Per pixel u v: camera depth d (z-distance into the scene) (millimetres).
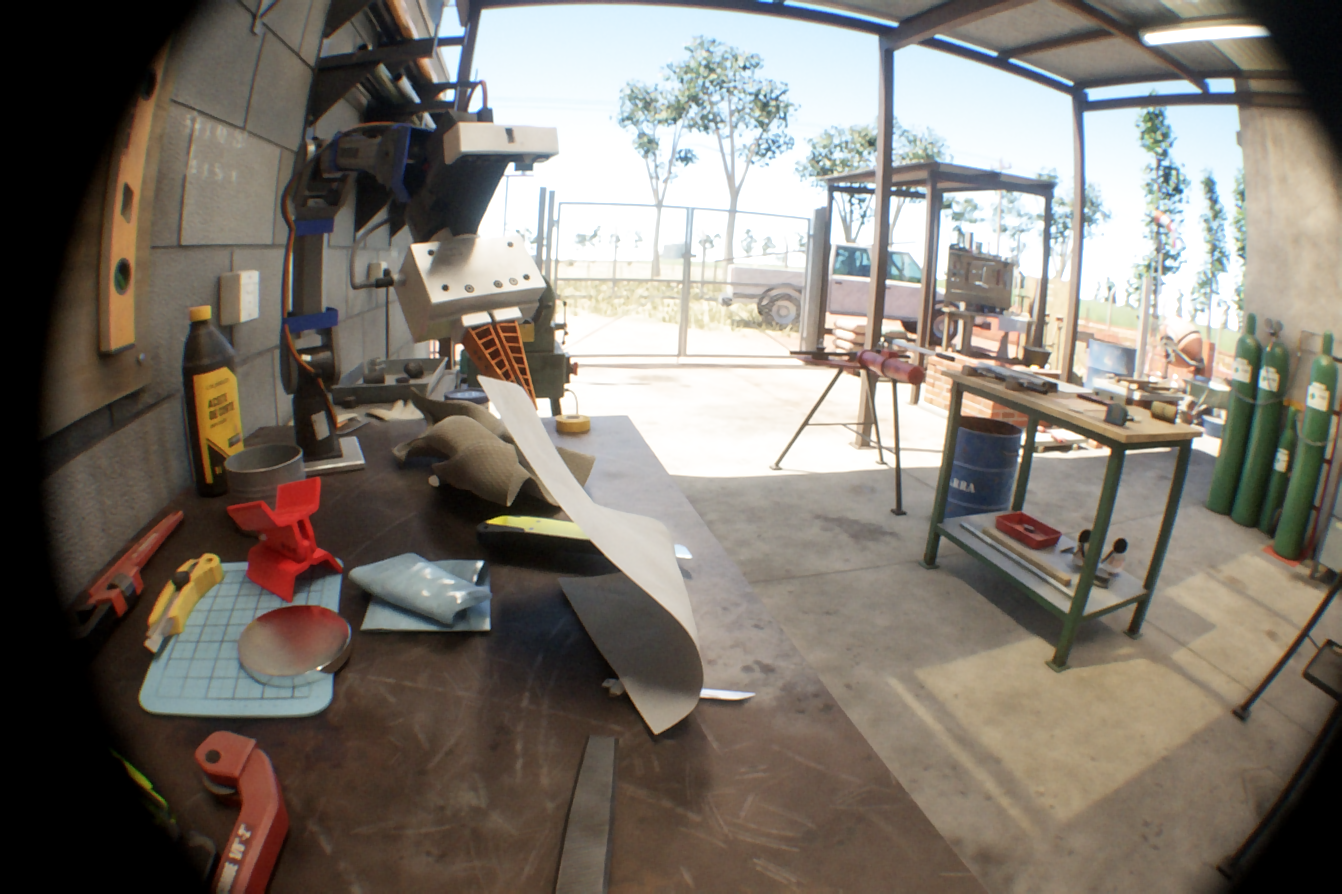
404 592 436
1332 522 2026
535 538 570
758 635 472
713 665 431
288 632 367
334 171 582
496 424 832
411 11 1621
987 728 1531
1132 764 1273
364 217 1518
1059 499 3425
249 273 752
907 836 272
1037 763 1359
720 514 3021
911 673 1817
